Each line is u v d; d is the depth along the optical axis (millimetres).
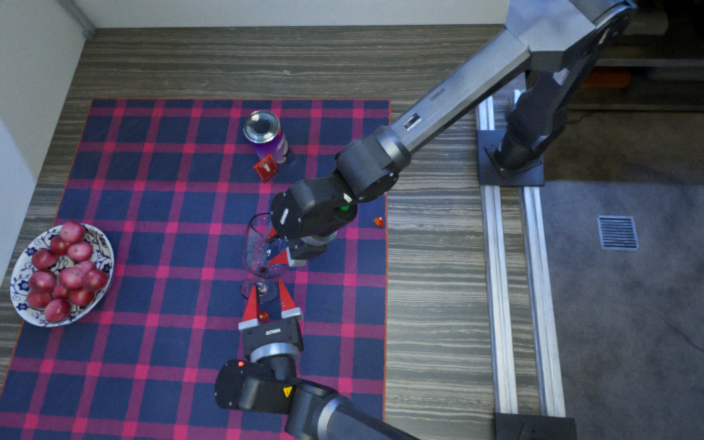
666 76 1580
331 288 744
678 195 1601
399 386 680
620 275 1511
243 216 805
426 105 406
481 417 656
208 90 919
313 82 907
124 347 732
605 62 1375
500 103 855
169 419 686
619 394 1376
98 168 866
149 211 823
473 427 652
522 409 656
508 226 762
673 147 1673
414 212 784
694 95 1581
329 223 478
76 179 861
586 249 1553
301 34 957
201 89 921
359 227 780
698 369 1386
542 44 364
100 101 928
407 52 918
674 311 1455
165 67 950
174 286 765
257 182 827
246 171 840
